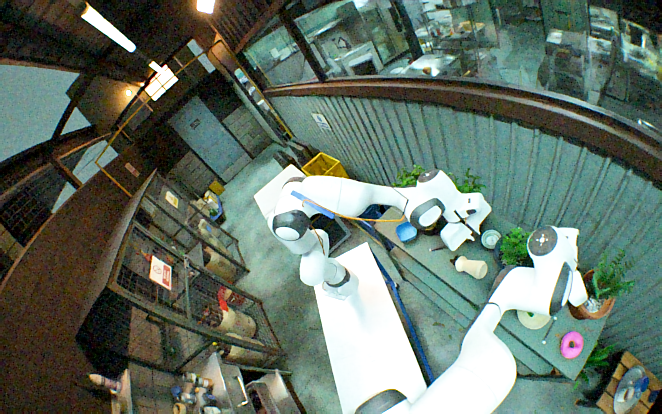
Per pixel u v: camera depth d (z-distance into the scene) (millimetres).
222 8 1557
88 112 3490
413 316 1493
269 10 1125
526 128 532
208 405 862
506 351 212
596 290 275
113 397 595
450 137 902
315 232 862
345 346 912
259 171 4567
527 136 547
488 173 840
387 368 756
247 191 4248
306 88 1642
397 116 1105
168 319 996
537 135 498
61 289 774
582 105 309
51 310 601
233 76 3545
